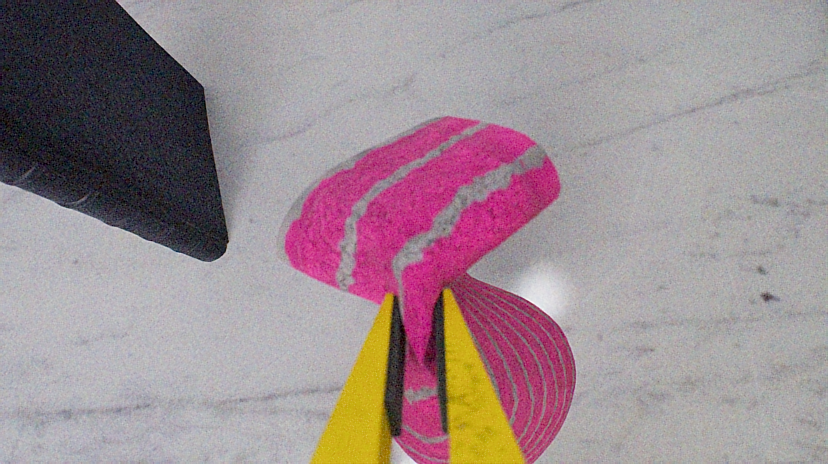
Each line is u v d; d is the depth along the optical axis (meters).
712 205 0.412
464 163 0.128
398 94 0.470
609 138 0.436
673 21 0.456
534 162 0.126
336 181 0.141
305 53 0.492
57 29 0.297
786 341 0.381
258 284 0.440
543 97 0.452
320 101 0.477
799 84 0.429
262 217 0.455
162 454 0.414
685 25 0.454
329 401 0.409
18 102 0.249
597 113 0.443
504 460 0.084
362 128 0.465
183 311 0.442
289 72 0.489
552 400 0.249
